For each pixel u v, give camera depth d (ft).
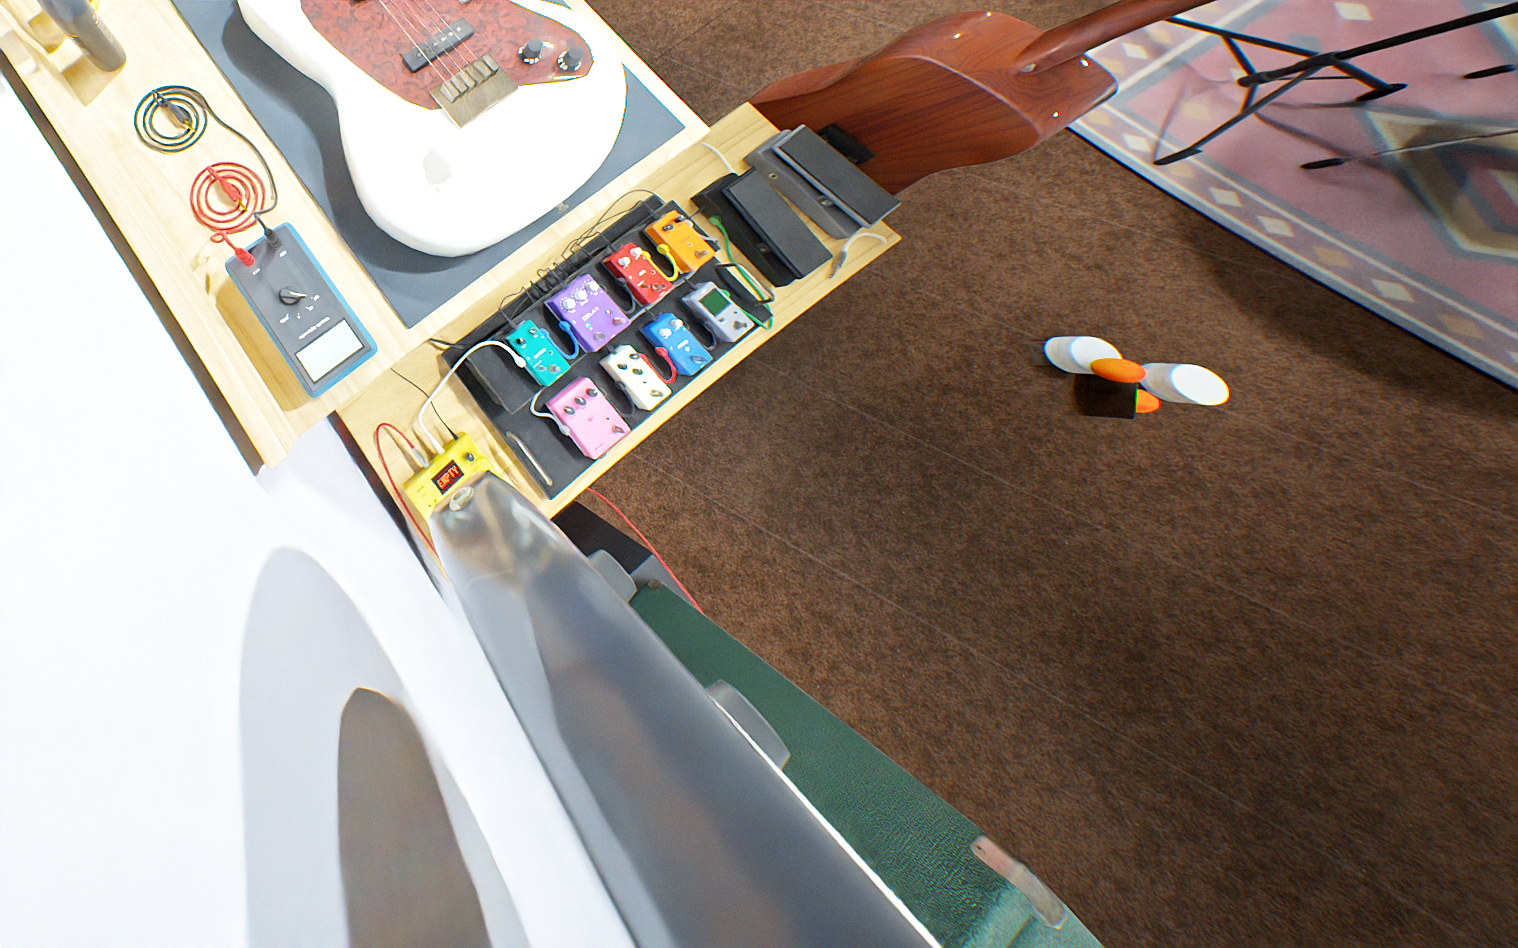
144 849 0.410
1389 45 4.351
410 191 1.312
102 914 0.364
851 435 4.168
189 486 0.806
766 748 0.440
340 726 0.798
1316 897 3.640
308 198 1.471
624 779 0.320
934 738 3.710
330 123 1.521
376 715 0.950
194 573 0.672
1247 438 4.247
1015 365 4.337
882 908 0.265
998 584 3.946
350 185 1.470
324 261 1.423
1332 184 4.728
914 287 4.484
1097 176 4.755
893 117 3.070
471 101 1.368
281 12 1.444
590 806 0.320
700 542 3.941
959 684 3.789
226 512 0.871
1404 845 3.721
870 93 3.068
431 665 1.558
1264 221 4.647
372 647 1.151
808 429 4.170
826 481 4.077
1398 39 4.323
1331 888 3.654
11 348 0.618
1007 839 3.610
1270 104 4.902
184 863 0.434
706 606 3.838
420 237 1.288
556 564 0.430
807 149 2.917
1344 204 4.687
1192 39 5.061
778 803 0.295
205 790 0.491
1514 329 4.461
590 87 1.400
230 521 0.864
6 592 0.421
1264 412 4.295
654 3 5.193
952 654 3.829
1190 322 4.452
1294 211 4.669
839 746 1.907
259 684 0.662
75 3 1.312
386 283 1.396
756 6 5.189
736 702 0.460
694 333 2.799
